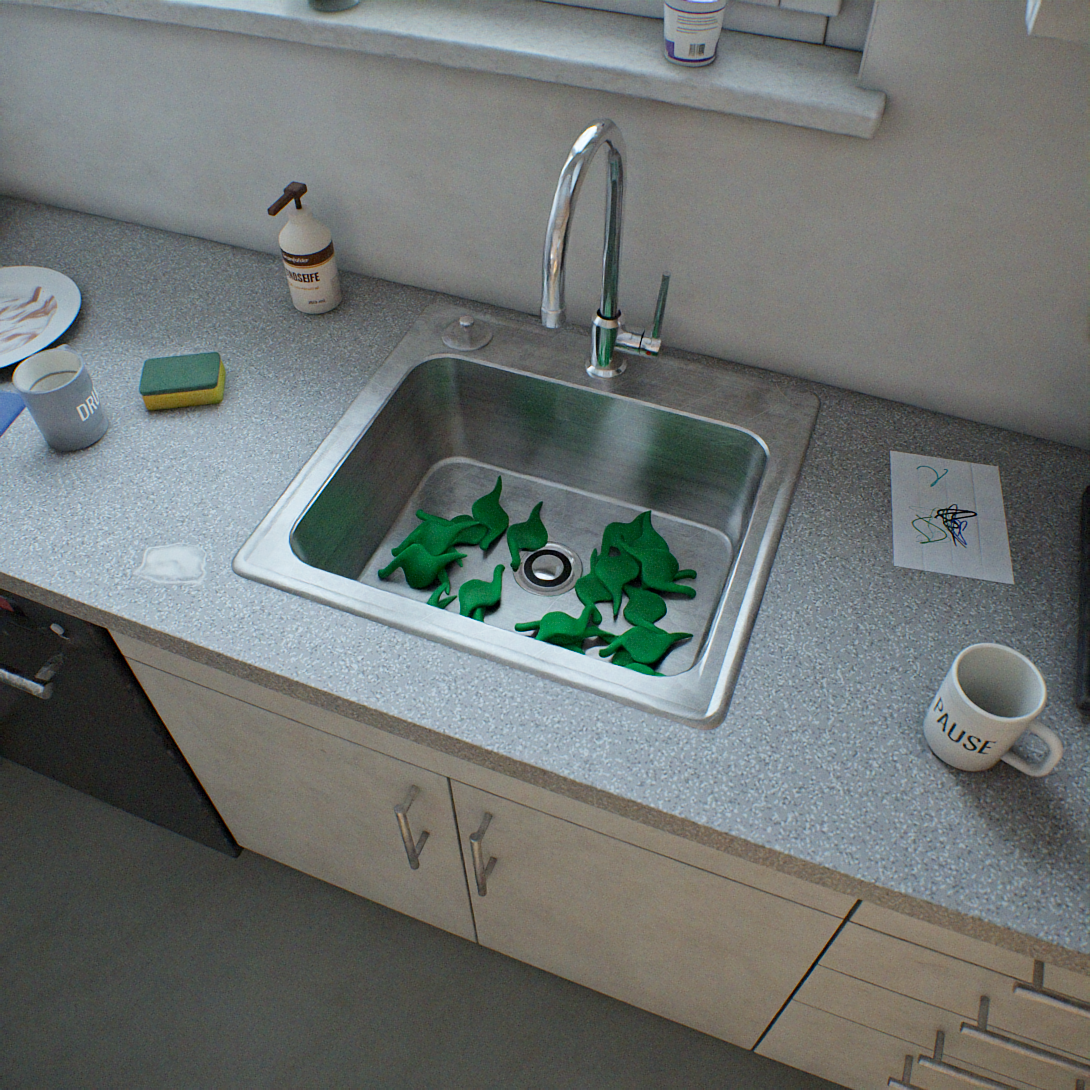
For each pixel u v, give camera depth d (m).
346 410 1.172
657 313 1.132
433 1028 1.556
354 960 1.626
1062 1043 0.990
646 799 0.848
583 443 1.263
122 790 1.586
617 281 1.120
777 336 1.186
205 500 1.081
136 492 1.089
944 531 1.049
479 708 0.907
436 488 1.326
